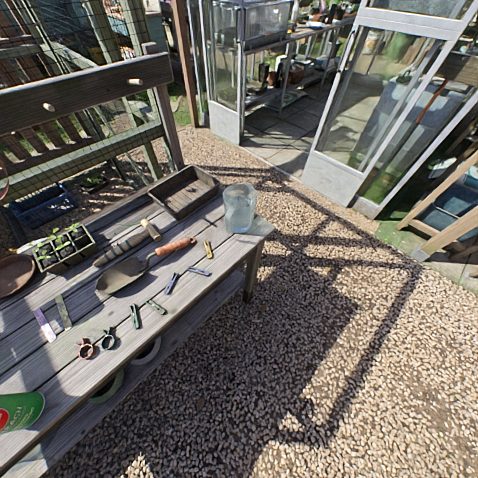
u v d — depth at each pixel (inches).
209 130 105.23
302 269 60.34
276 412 42.10
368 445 39.61
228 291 45.03
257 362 47.15
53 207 73.36
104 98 21.86
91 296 23.32
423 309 54.31
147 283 24.25
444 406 42.61
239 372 45.86
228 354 48.20
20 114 18.33
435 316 53.15
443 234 53.77
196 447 39.10
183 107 120.14
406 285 58.19
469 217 47.92
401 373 45.80
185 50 81.30
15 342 20.59
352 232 68.40
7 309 22.43
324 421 41.08
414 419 41.59
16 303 22.81
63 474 37.34
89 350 20.23
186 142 98.84
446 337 50.41
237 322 52.09
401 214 72.95
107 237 27.99
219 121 95.94
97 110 53.12
